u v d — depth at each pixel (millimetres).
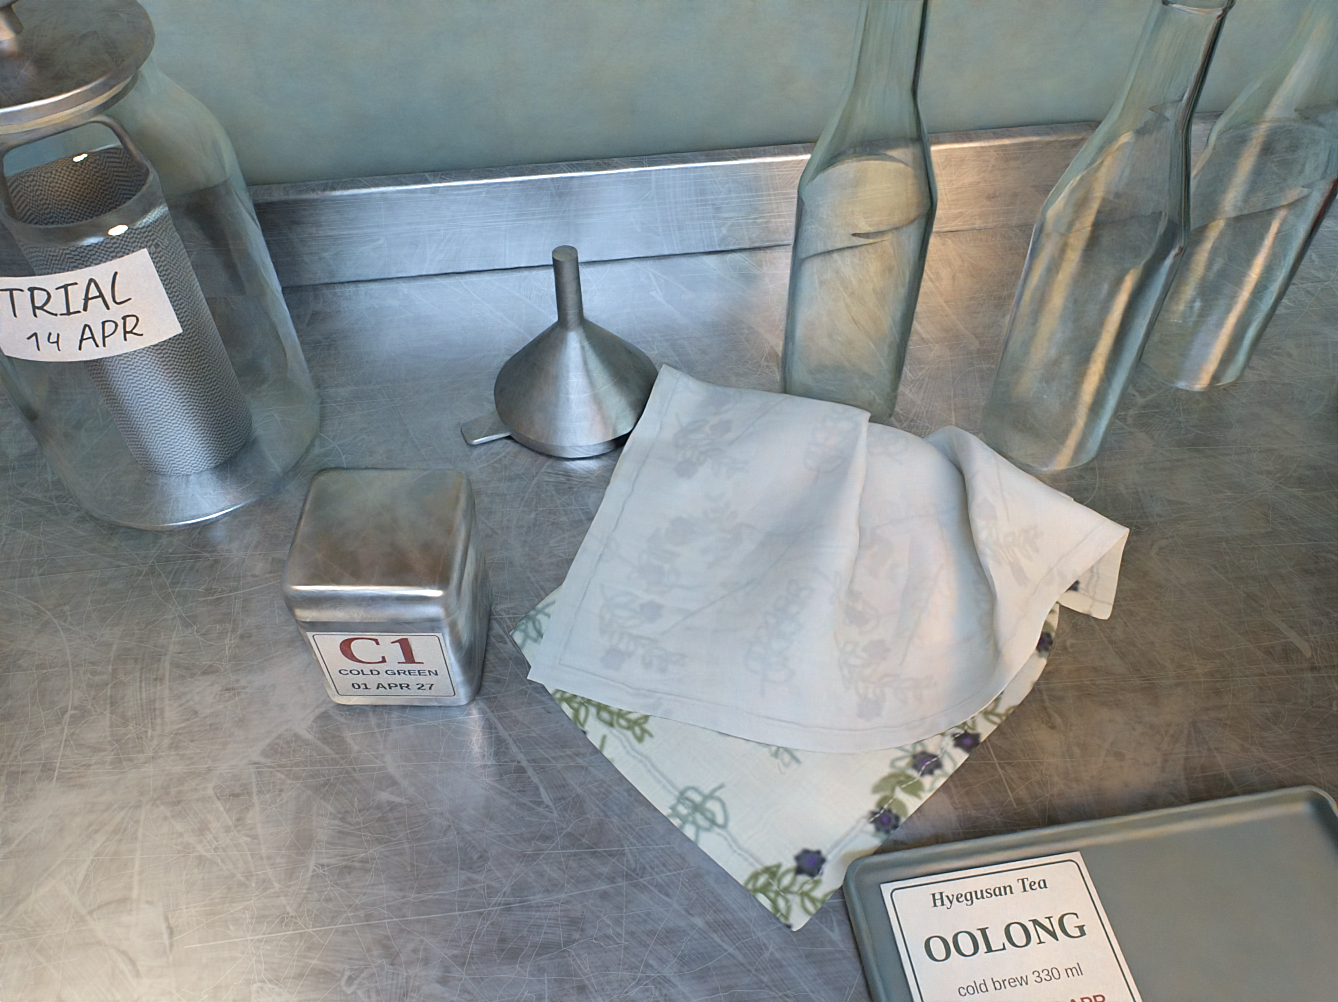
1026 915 390
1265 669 461
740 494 515
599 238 631
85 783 432
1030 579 475
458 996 379
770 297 622
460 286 631
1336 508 518
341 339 602
